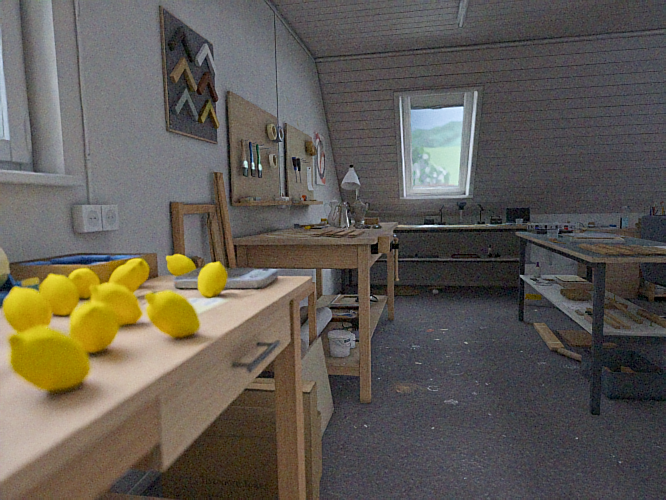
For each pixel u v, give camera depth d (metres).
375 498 1.739
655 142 4.861
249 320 0.845
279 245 2.574
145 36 1.838
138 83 1.793
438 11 3.549
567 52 4.275
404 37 4.091
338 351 2.660
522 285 4.205
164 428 0.645
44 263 1.225
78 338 0.618
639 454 1.999
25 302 0.731
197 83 2.223
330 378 2.949
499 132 5.000
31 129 1.434
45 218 1.355
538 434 2.188
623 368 2.797
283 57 3.610
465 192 6.036
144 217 1.830
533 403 2.523
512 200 5.699
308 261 2.551
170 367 0.588
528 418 2.351
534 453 2.025
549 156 5.152
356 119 5.099
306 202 3.811
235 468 1.489
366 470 1.923
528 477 1.850
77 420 0.446
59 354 0.492
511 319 4.316
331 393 2.715
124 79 1.710
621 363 2.907
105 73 1.609
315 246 2.535
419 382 2.852
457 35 4.072
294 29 3.850
